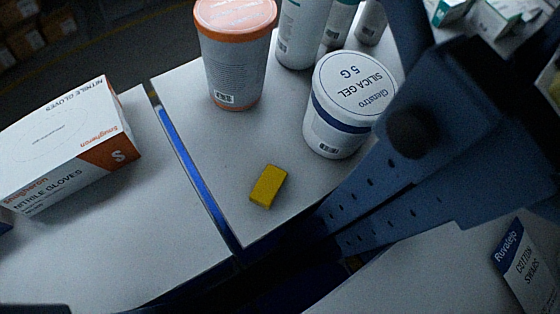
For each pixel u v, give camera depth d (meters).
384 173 0.267
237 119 0.490
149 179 0.427
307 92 0.531
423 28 0.177
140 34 2.597
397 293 0.326
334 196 0.390
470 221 0.200
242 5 0.355
